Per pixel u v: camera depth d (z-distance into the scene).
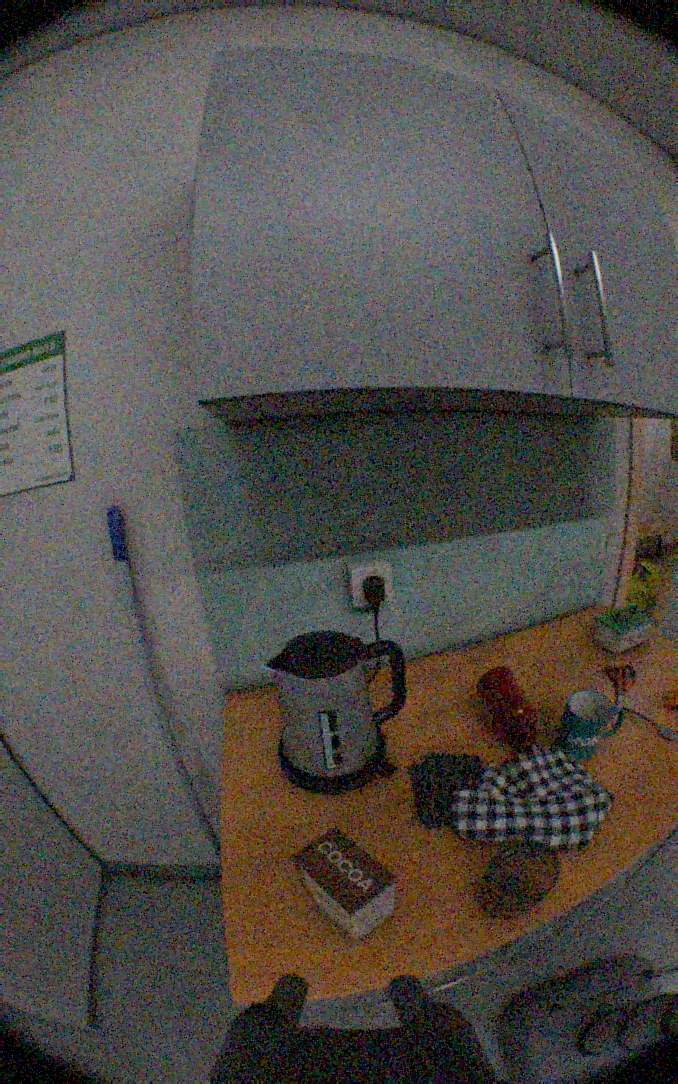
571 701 0.500
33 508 0.561
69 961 0.326
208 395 0.314
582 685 0.631
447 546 0.770
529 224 0.326
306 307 0.311
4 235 0.368
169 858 0.876
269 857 0.368
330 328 0.322
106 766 0.734
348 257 0.304
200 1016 0.345
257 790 0.486
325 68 0.202
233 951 0.224
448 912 0.270
